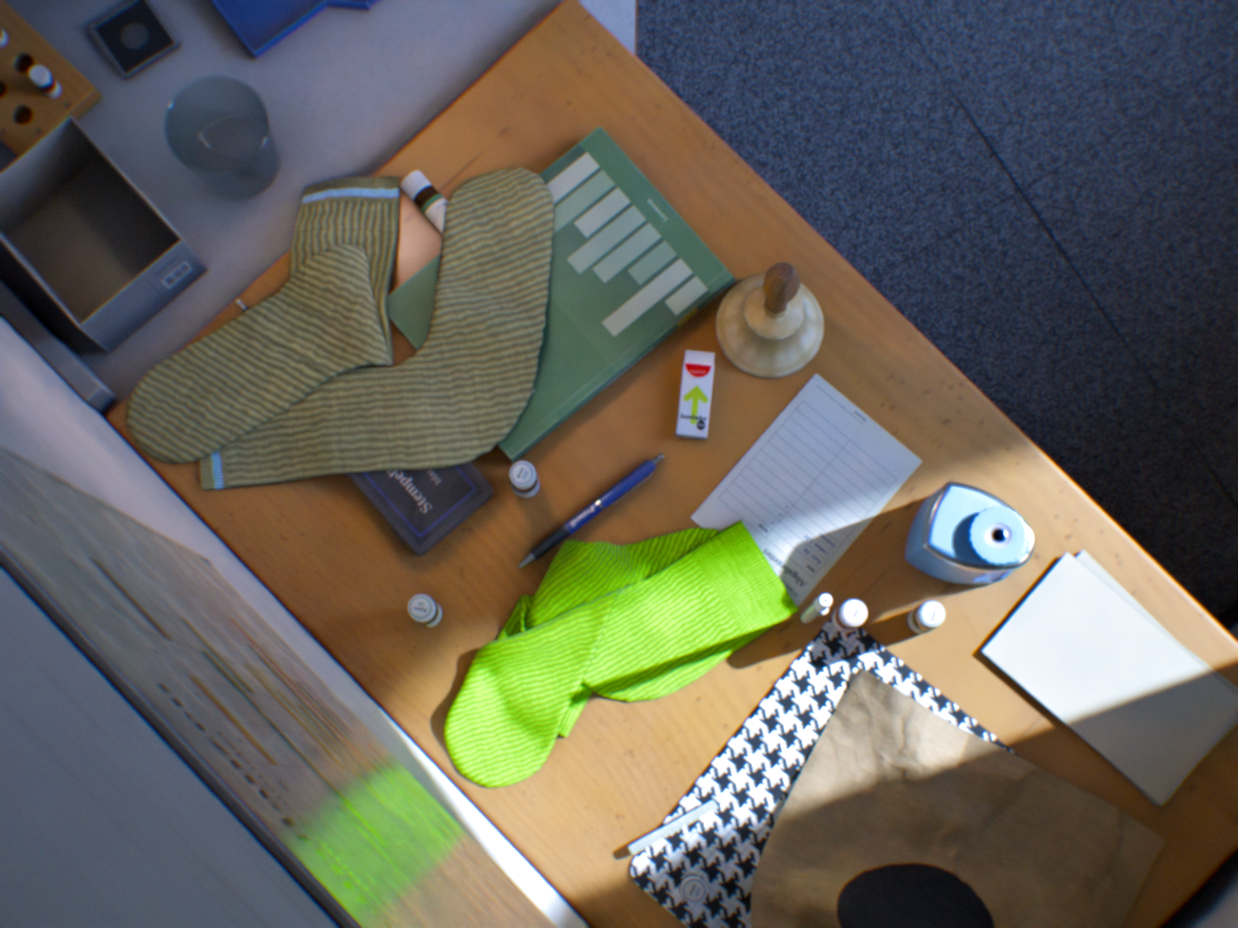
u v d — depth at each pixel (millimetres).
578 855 1480
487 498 1507
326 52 1599
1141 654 1501
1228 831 1486
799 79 2540
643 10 2553
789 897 1452
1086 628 1504
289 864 596
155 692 631
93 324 1485
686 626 1500
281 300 1536
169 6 1604
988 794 1479
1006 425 1534
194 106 1591
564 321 1528
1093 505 1525
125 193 1577
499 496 1522
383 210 1551
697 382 1524
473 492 1506
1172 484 2460
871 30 2551
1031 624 1504
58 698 521
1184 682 1498
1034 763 1493
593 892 1476
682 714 1497
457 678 1500
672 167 1565
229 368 1530
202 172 1582
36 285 1567
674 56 2543
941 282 2499
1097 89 2540
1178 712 1494
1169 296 2498
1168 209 2516
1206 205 2517
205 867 503
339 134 1588
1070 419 2472
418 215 1557
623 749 1493
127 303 1501
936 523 1438
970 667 1504
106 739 530
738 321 1516
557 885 1477
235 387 1526
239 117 1590
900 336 1545
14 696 479
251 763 680
